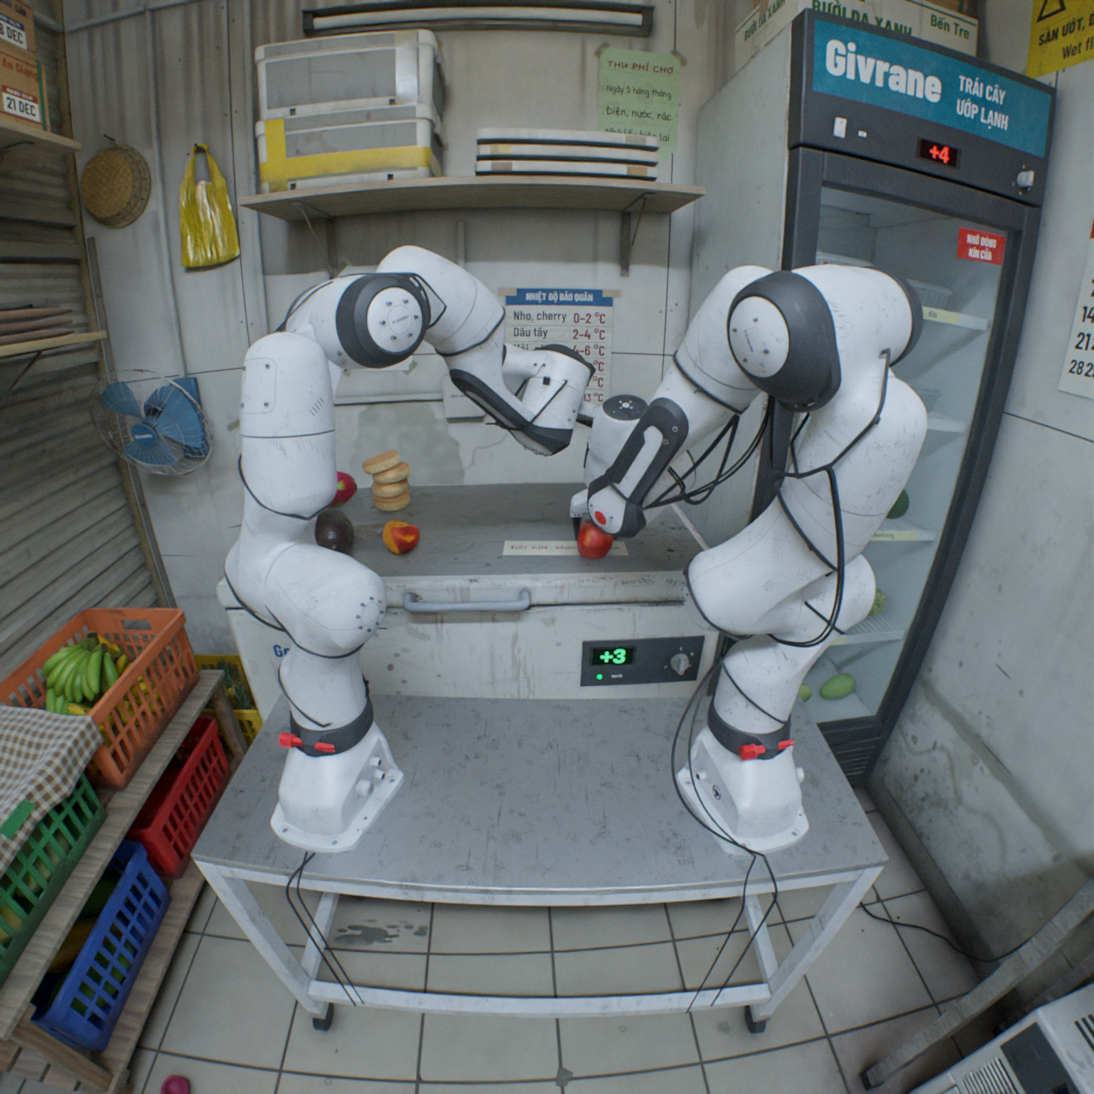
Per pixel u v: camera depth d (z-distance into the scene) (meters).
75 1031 0.678
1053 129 0.722
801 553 0.523
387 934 1.150
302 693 0.652
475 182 1.011
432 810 0.732
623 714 0.924
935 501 1.184
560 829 0.708
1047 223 0.795
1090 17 0.571
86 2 0.905
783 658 0.649
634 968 1.086
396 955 1.103
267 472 0.538
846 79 0.690
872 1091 0.774
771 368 0.410
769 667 0.656
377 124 0.948
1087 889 0.455
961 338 1.037
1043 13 0.654
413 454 1.596
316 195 0.998
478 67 1.124
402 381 1.498
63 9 0.901
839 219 1.142
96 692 0.994
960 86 0.683
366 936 1.140
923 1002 0.920
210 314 1.357
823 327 0.375
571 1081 0.857
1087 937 0.702
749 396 0.576
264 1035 0.890
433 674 1.111
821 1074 0.824
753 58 0.838
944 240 1.033
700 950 1.118
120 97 1.044
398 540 1.084
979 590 1.105
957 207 0.787
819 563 0.520
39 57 0.907
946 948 1.026
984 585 1.089
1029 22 0.691
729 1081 0.837
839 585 0.471
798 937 1.121
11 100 0.625
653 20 1.079
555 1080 0.860
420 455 1.599
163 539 1.658
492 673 1.117
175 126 1.107
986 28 0.793
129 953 0.879
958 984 0.939
